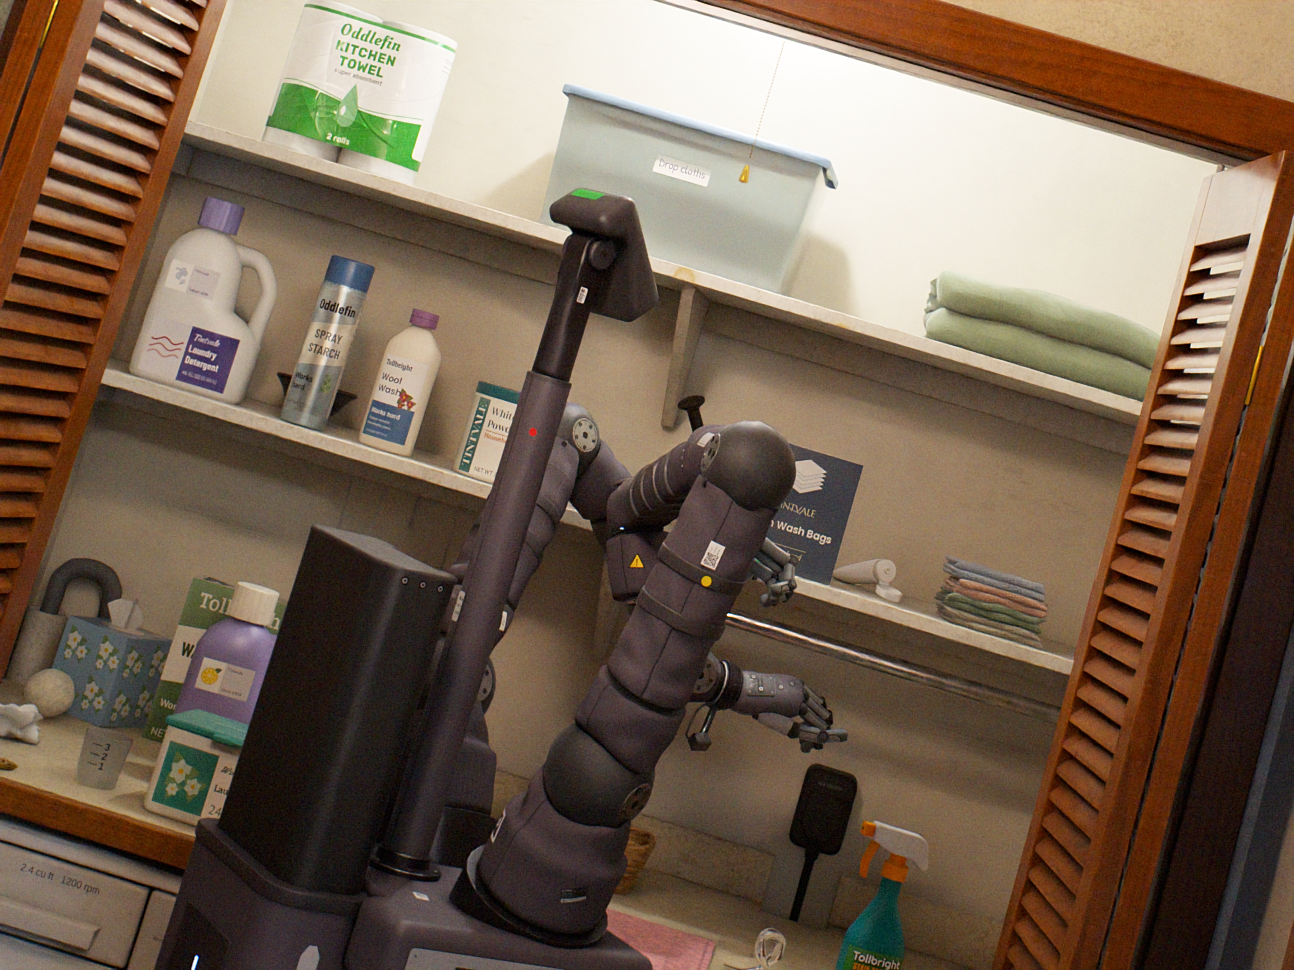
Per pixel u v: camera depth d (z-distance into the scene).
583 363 3.842
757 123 3.899
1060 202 3.878
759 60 3.915
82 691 3.534
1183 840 2.845
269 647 3.310
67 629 3.569
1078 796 2.798
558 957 2.563
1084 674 2.907
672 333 3.849
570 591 3.789
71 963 3.008
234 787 2.679
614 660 2.581
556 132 3.898
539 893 2.561
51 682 3.446
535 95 3.907
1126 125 3.028
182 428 3.830
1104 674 2.798
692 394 3.834
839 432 3.824
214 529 3.806
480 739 2.885
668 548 2.582
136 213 2.995
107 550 3.801
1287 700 2.877
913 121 3.899
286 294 3.861
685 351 3.651
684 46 3.919
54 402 2.924
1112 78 2.983
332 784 2.538
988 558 3.794
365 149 3.568
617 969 2.601
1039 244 3.868
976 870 3.723
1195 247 2.983
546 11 3.928
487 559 2.730
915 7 2.997
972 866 3.724
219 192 3.886
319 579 2.674
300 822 2.536
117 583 3.751
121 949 3.006
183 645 3.551
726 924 3.444
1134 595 2.782
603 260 2.791
